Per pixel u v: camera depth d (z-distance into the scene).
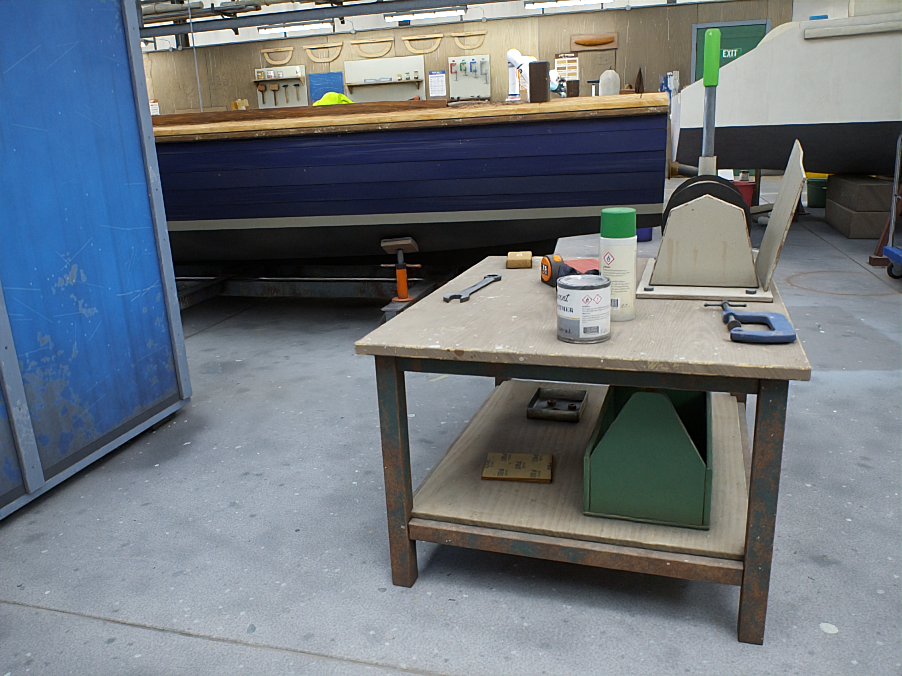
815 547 1.448
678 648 1.191
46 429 1.766
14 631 1.306
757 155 5.167
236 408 2.366
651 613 1.281
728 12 9.889
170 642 1.264
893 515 1.545
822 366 2.484
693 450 1.218
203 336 3.261
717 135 4.849
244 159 2.664
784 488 1.686
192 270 4.216
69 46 1.796
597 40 10.360
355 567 1.465
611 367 1.111
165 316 2.207
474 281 1.696
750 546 1.143
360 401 2.376
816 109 4.489
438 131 2.521
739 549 1.190
